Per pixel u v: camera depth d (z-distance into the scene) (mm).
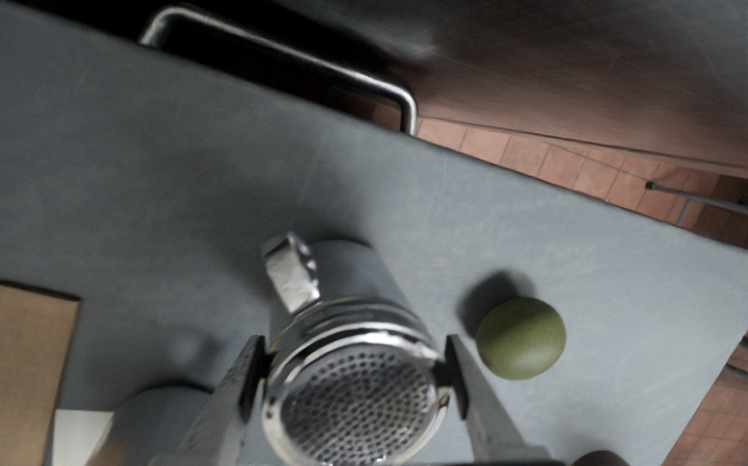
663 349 304
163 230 199
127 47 172
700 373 323
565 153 1375
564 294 266
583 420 312
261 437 252
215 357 228
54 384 209
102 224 192
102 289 202
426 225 228
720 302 300
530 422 300
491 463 89
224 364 230
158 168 189
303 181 205
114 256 198
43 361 203
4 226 183
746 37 120
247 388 136
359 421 143
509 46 208
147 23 329
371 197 216
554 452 317
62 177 182
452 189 224
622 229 259
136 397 215
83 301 202
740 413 2090
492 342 228
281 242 158
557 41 177
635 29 140
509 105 398
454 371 148
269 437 139
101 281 201
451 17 193
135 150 185
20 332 196
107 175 186
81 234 191
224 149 192
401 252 231
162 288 208
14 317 194
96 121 178
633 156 462
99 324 207
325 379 206
